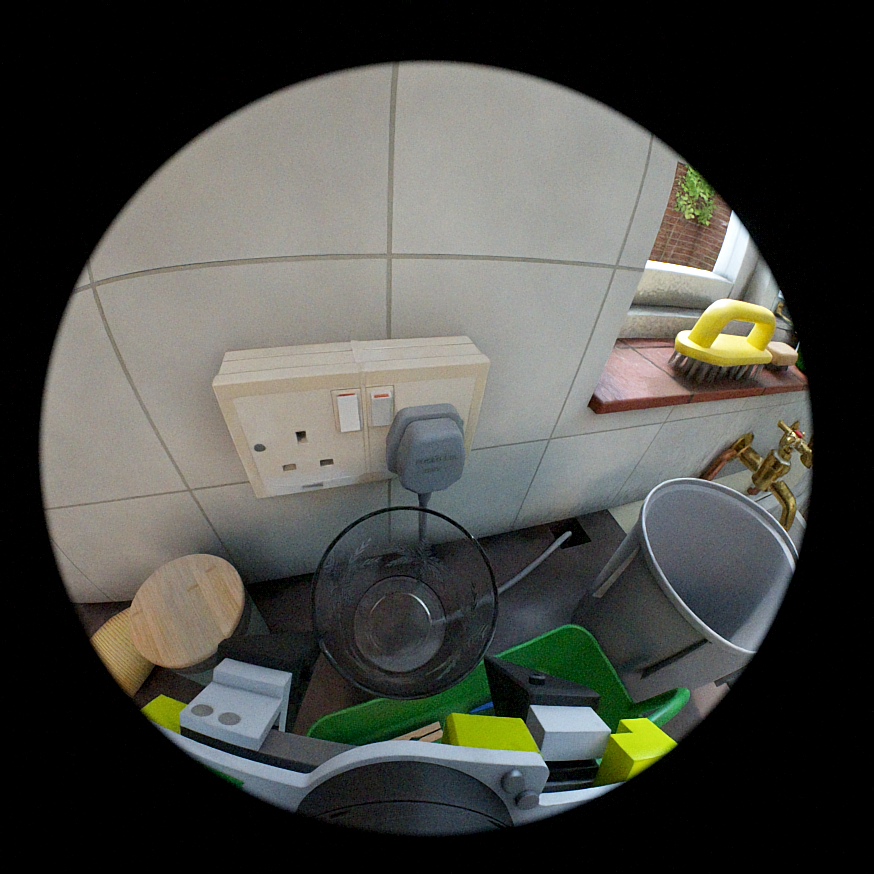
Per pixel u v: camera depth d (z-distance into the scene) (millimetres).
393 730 252
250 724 76
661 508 271
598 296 220
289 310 175
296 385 167
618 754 80
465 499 339
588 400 289
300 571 346
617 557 260
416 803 53
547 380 260
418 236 168
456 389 196
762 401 389
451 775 63
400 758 66
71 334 143
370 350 190
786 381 370
